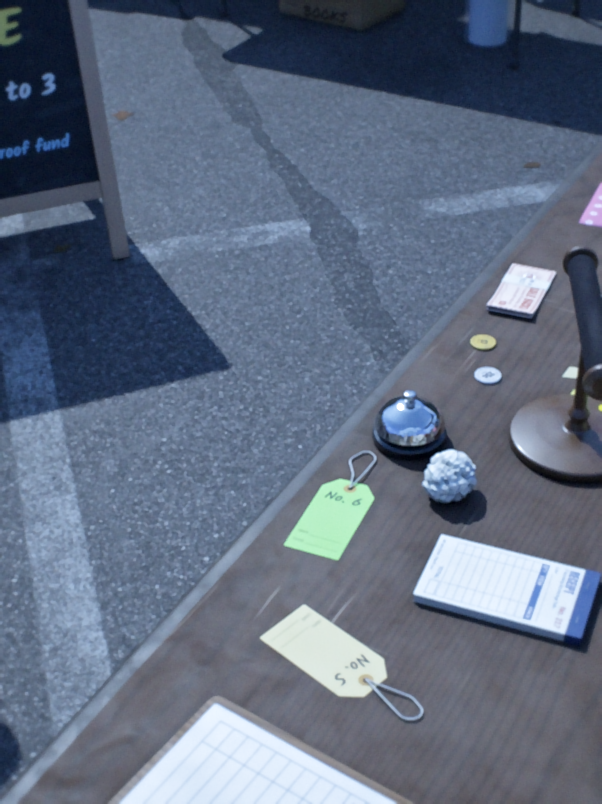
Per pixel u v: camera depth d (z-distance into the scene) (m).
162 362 2.868
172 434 2.643
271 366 2.845
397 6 4.799
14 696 2.063
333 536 1.279
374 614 1.188
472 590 1.196
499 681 1.117
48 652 2.143
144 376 2.823
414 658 1.142
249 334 2.957
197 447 2.605
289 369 2.833
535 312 1.625
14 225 3.440
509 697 1.101
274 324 2.991
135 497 2.477
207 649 1.156
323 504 1.320
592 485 1.337
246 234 3.365
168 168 3.716
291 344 2.918
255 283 3.151
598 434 1.378
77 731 1.080
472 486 1.310
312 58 4.438
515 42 4.266
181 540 2.371
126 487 2.503
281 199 3.531
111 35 4.687
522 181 3.594
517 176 3.621
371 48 4.508
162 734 1.076
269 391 2.764
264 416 2.689
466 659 1.139
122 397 2.758
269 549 1.266
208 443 2.615
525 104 4.057
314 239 3.334
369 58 4.426
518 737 1.065
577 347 1.556
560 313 1.622
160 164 3.740
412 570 1.236
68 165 3.132
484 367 1.524
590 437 1.374
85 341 2.948
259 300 3.083
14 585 2.279
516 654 1.143
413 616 1.185
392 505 1.318
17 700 2.056
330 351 2.890
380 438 1.391
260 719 1.083
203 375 2.821
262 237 3.349
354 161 3.727
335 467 1.372
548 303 1.643
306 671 1.131
